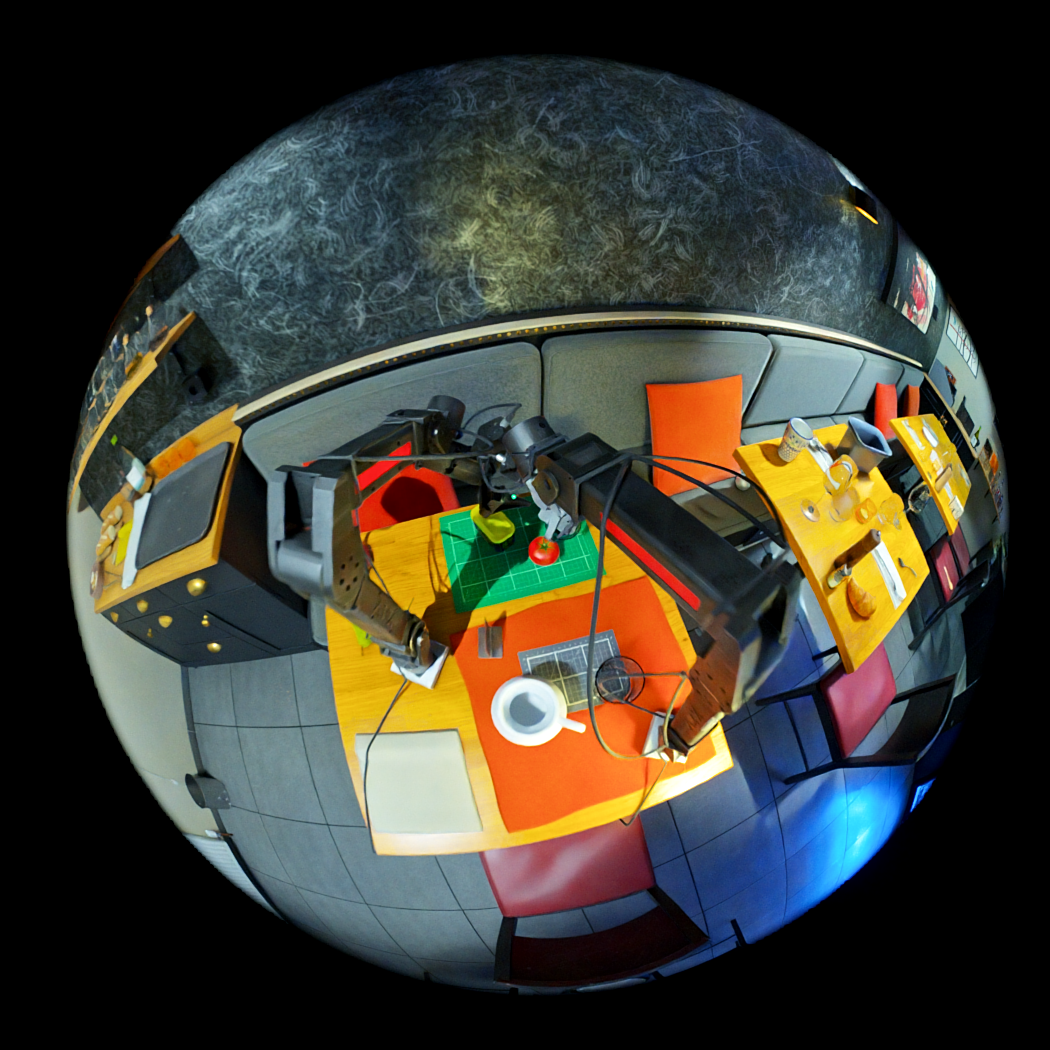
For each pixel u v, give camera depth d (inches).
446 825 18.03
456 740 21.54
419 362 32.91
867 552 23.69
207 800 24.53
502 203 23.05
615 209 25.38
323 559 10.70
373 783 19.25
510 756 21.26
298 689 47.99
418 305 30.17
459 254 26.76
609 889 21.46
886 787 28.71
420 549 29.36
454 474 22.35
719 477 46.05
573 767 20.83
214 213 8.92
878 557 28.14
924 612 50.89
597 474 13.09
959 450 51.22
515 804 19.34
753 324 37.74
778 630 10.53
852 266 29.88
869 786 31.62
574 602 27.15
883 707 27.92
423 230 23.37
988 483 33.83
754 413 49.92
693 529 10.90
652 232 28.20
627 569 28.55
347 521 11.37
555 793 19.81
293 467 10.99
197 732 38.23
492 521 28.32
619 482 12.23
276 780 38.05
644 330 36.11
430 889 31.22
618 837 25.25
